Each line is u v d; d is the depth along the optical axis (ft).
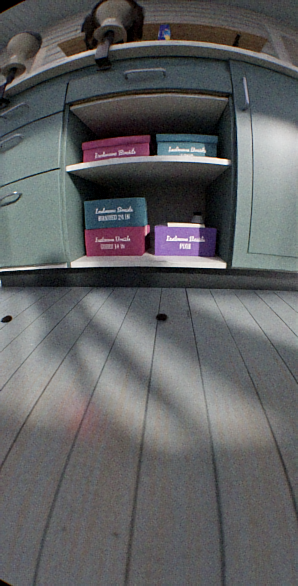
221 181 1.912
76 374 0.937
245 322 1.474
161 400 0.815
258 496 0.359
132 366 1.029
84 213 2.168
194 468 0.504
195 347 1.195
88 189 2.179
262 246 1.735
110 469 0.490
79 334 1.301
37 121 1.213
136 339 1.273
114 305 1.763
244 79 0.928
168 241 2.120
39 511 0.261
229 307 1.734
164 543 0.237
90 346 1.180
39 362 0.986
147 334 1.332
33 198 1.594
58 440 0.564
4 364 0.911
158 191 2.931
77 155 1.713
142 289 2.155
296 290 2.149
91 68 0.987
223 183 1.842
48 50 1.265
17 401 0.694
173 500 0.390
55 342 1.190
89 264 1.955
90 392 0.833
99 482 0.434
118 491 0.412
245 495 0.375
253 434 0.611
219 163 1.525
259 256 1.787
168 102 1.354
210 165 1.609
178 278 2.155
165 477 0.474
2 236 1.755
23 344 1.127
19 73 0.811
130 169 1.811
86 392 0.830
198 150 1.660
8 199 1.577
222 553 0.179
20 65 0.662
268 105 1.105
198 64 0.985
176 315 1.595
